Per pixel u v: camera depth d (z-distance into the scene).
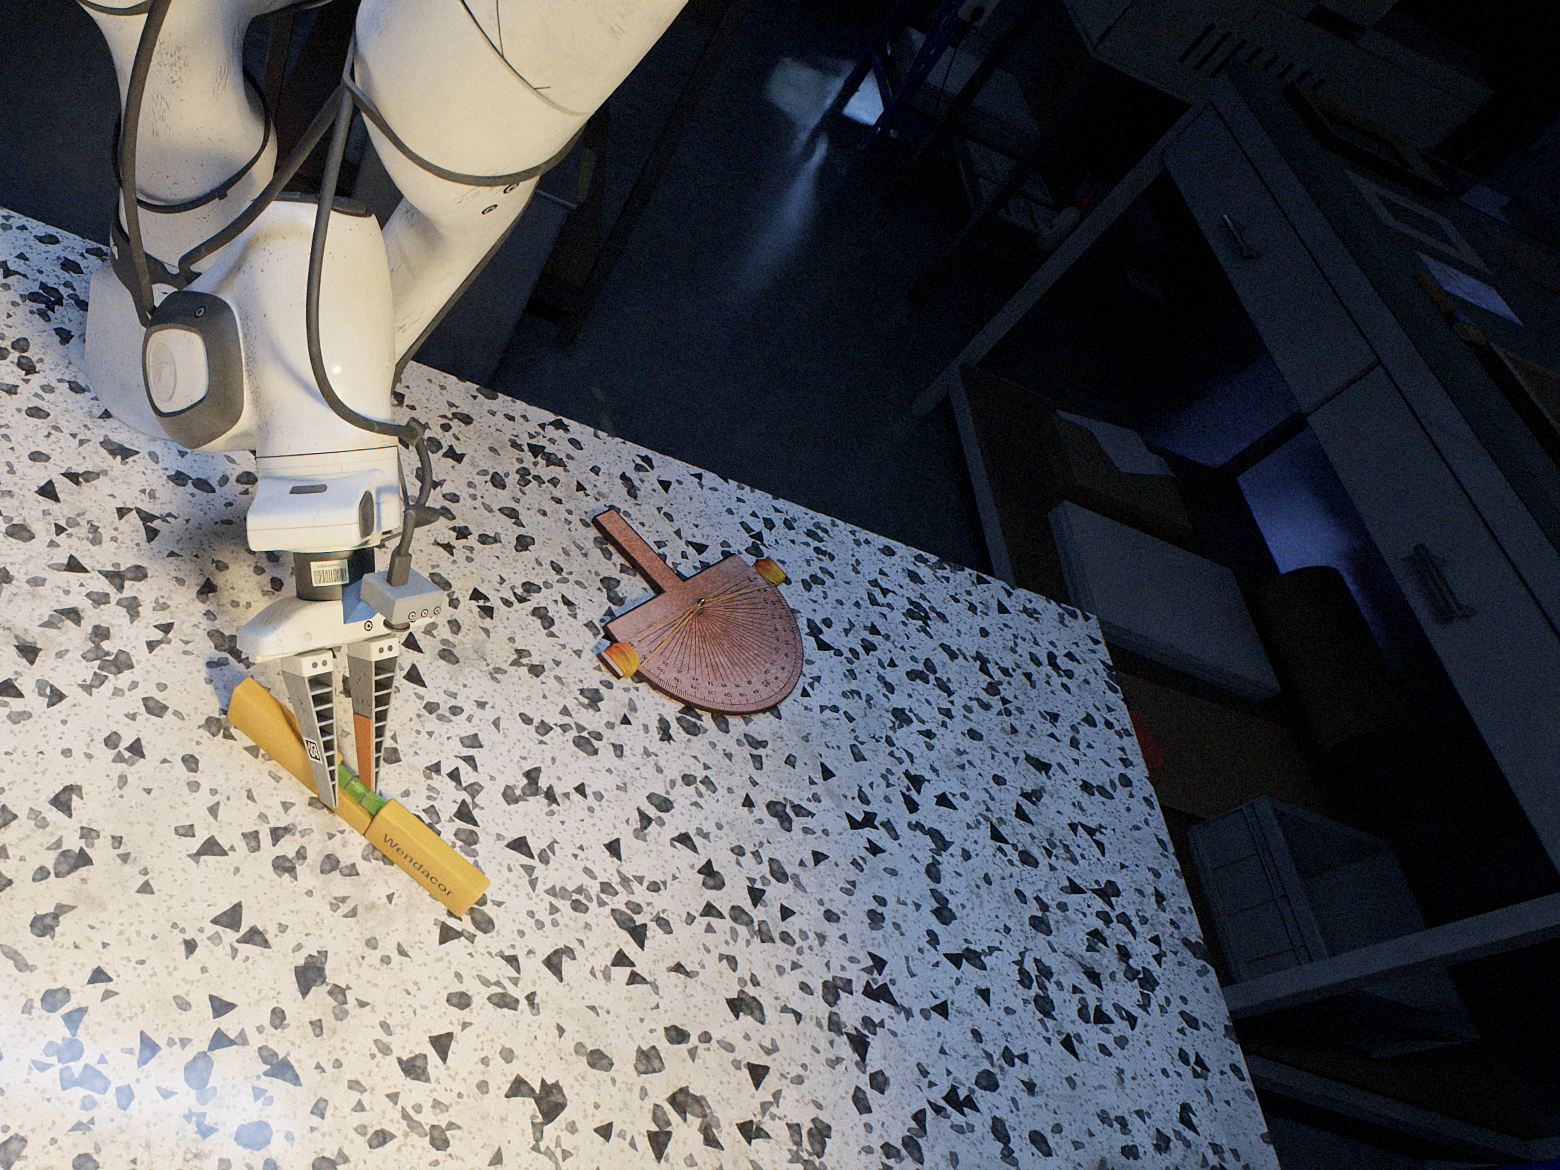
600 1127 0.616
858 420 2.570
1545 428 1.327
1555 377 1.432
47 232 0.884
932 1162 0.672
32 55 2.318
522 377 2.244
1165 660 2.086
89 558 0.720
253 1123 0.558
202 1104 0.555
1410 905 1.679
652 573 0.875
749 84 3.481
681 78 3.336
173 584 0.730
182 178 0.630
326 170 0.416
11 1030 0.546
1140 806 0.925
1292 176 1.742
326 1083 0.581
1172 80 2.413
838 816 0.807
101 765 0.641
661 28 0.371
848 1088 0.682
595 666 0.813
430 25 0.371
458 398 0.935
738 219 2.941
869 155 3.472
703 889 0.731
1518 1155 1.683
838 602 0.947
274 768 0.677
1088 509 2.330
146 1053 0.560
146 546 0.741
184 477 0.786
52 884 0.593
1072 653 1.017
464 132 0.395
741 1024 0.683
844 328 2.795
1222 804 1.876
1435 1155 1.815
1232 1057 0.800
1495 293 1.633
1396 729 1.946
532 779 0.736
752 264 2.826
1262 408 3.362
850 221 3.159
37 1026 0.551
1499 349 1.420
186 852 0.628
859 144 3.487
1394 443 1.451
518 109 0.385
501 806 0.716
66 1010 0.560
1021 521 2.217
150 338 0.565
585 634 0.828
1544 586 1.228
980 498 2.294
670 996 0.677
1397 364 1.476
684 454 2.275
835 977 0.726
